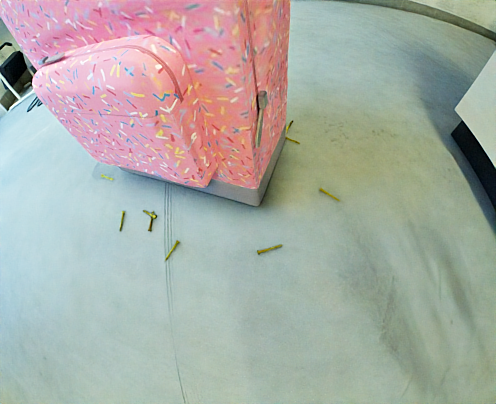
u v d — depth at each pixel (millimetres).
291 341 298
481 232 359
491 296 311
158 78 123
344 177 396
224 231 358
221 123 195
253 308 316
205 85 155
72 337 282
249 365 285
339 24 677
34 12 72
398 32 695
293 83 498
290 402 265
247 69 145
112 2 83
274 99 236
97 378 261
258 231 358
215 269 336
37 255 334
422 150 428
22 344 261
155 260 339
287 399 267
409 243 351
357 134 436
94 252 341
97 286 319
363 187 389
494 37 948
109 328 295
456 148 438
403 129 449
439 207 377
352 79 514
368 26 691
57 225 360
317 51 569
